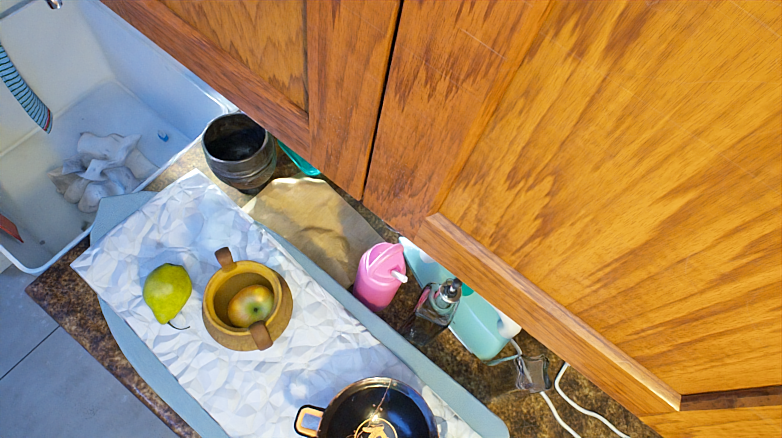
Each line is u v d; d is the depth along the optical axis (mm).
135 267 767
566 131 241
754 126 181
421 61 257
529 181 287
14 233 1018
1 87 1185
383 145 345
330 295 795
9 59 1127
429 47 246
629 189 242
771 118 175
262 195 954
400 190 378
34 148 1310
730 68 171
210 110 1148
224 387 716
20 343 1613
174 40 446
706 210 222
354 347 766
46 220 1237
